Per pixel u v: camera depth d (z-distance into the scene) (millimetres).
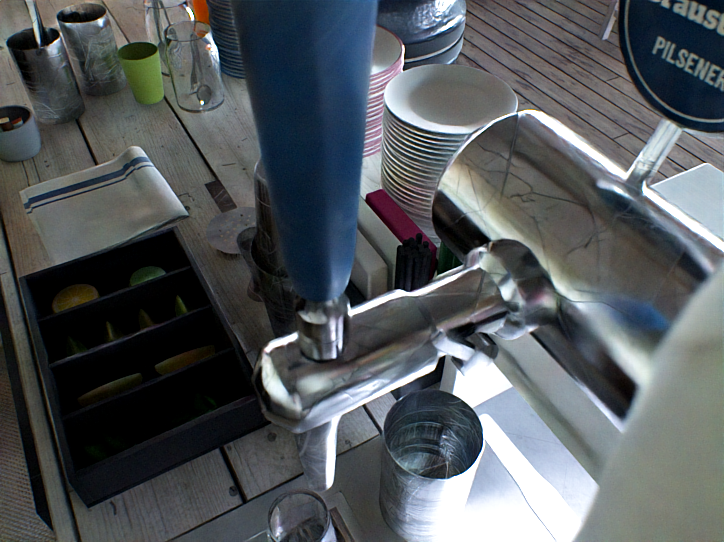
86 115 1113
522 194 258
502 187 265
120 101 1147
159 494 627
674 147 2795
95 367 701
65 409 664
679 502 61
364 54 135
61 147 1044
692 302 64
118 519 609
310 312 199
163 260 838
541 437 676
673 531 64
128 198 945
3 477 1673
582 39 3532
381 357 224
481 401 701
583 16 3745
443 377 654
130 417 673
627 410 224
